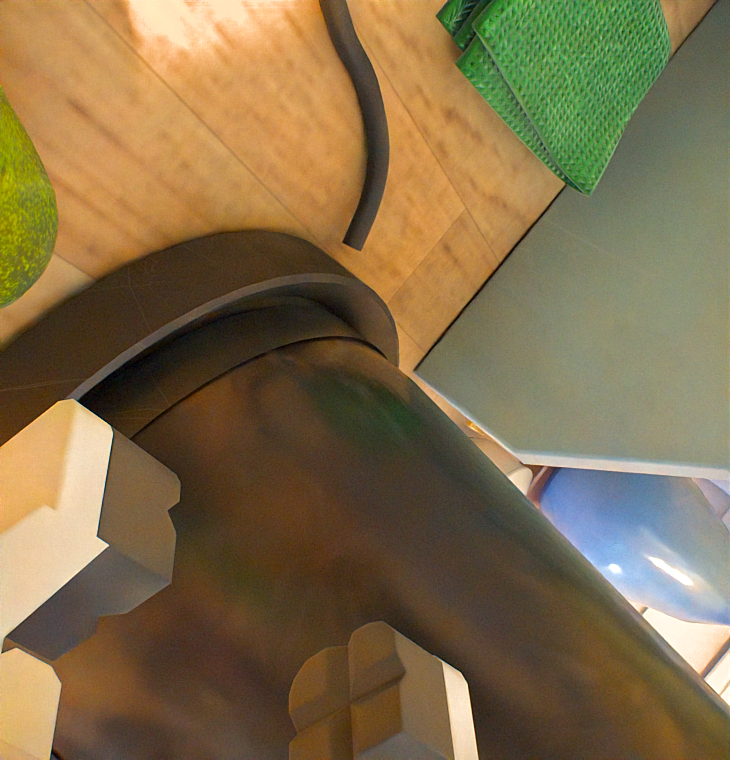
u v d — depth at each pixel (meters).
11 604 0.095
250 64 0.266
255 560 0.246
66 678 0.249
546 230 0.434
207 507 0.252
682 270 0.415
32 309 0.262
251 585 0.244
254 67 0.267
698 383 0.403
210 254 0.284
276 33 0.266
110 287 0.269
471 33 0.314
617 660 0.251
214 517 0.251
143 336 0.261
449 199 0.377
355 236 0.329
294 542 0.249
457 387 0.429
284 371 0.278
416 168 0.349
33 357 0.258
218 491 0.253
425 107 0.332
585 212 0.431
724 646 1.233
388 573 0.247
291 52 0.274
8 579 0.096
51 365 0.256
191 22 0.244
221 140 0.275
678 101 0.431
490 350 0.429
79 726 0.248
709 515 1.018
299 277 0.293
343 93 0.299
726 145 0.421
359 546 0.250
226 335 0.281
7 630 0.093
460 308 0.436
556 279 0.428
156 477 0.122
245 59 0.263
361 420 0.275
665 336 0.411
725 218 0.415
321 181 0.316
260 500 0.253
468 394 0.427
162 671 0.242
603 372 0.414
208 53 0.253
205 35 0.249
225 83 0.263
